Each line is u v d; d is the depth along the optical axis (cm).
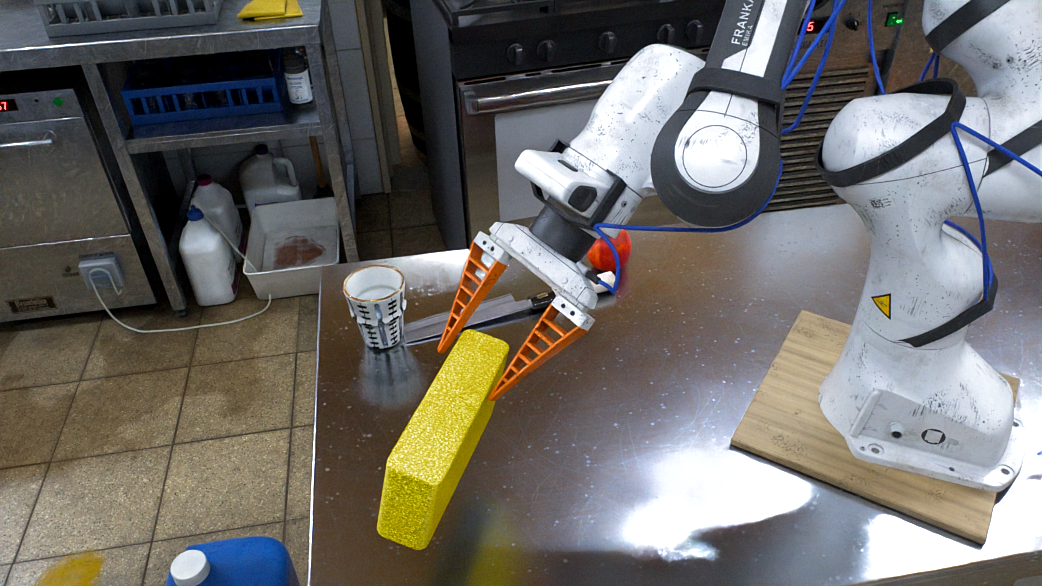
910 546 83.8
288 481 201.6
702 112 64.0
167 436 214.0
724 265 122.5
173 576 137.2
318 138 290.1
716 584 80.9
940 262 78.9
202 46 201.7
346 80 279.1
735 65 64.3
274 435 213.5
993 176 72.0
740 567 82.3
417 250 278.3
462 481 91.7
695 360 106.4
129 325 250.2
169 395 225.9
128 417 219.7
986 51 73.1
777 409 97.7
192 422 217.7
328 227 285.7
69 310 246.4
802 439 93.9
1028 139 70.8
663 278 120.3
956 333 83.8
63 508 196.5
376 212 297.9
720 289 118.0
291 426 216.0
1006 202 73.3
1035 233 127.3
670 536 85.4
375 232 287.5
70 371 234.5
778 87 63.1
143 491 200.0
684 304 115.5
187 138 218.4
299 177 298.0
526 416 99.2
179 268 273.0
